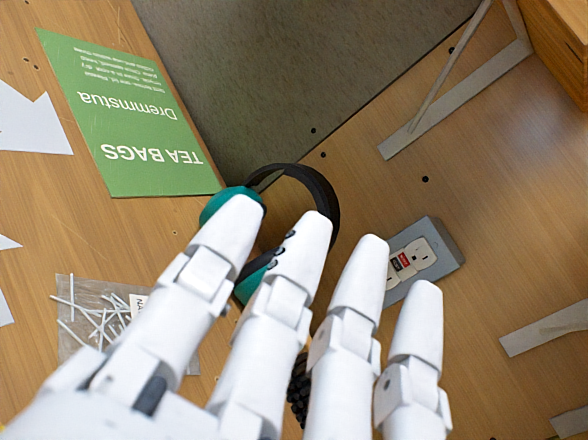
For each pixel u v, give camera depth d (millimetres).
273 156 703
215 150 763
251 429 75
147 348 77
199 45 771
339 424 87
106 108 621
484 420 558
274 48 693
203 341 528
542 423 524
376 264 135
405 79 590
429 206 582
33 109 530
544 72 507
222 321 568
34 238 444
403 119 594
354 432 87
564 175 502
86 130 570
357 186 633
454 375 575
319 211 532
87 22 704
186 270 100
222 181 736
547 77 506
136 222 553
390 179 607
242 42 724
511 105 527
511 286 536
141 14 843
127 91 676
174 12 798
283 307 109
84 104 593
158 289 93
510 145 529
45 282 428
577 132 494
